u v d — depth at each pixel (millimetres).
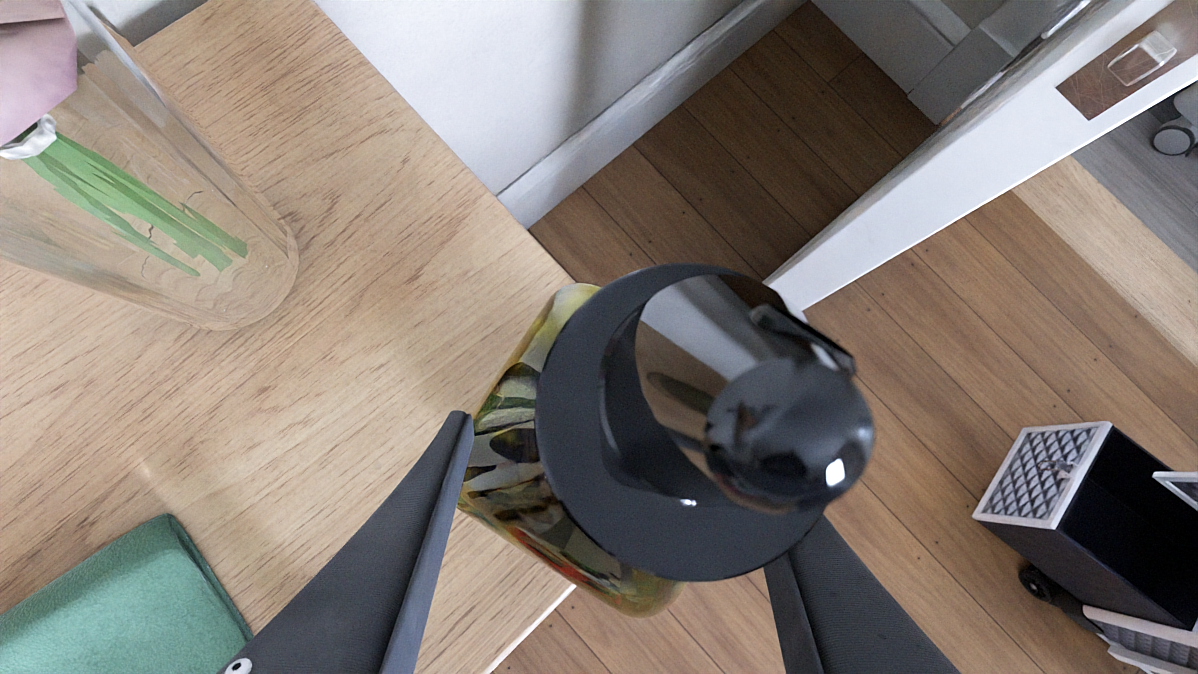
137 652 307
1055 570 1033
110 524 329
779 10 1329
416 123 392
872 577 97
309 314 361
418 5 569
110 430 338
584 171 1224
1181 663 968
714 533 70
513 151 963
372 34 555
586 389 72
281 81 389
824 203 1323
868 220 499
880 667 83
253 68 389
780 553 70
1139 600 924
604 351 73
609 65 971
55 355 343
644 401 53
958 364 1277
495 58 726
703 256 1272
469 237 380
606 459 71
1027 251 1346
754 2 1200
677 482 53
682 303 60
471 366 364
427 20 593
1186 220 1400
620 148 1277
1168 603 1044
